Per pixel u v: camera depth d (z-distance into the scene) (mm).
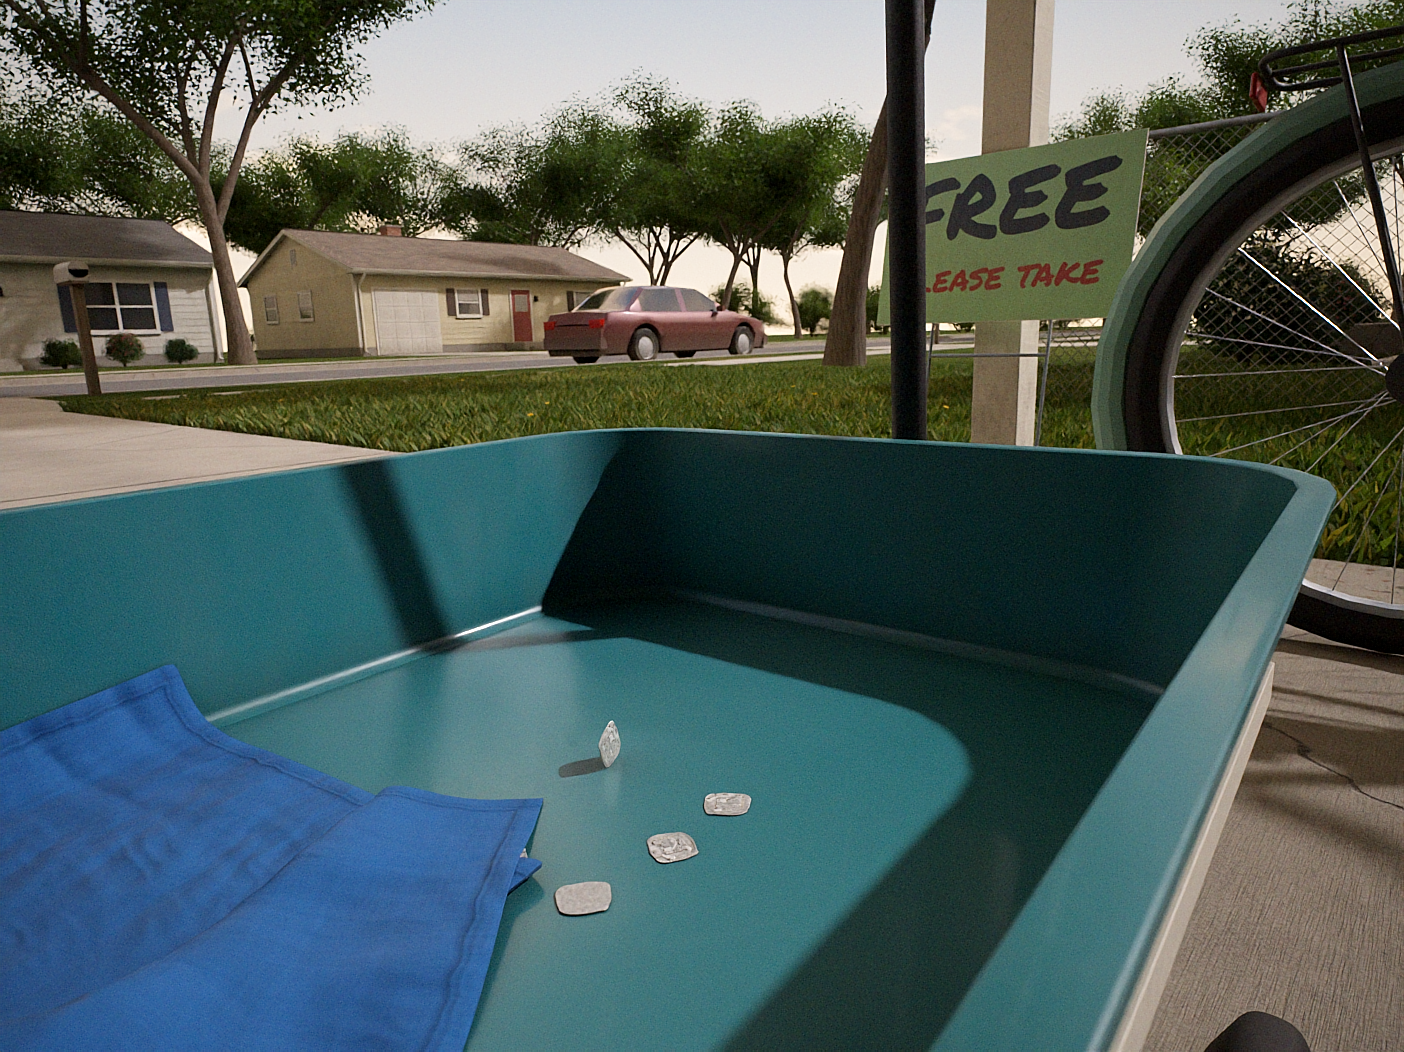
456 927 234
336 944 232
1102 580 394
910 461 446
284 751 351
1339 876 654
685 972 223
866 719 364
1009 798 300
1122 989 77
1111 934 83
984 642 429
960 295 1618
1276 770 809
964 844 274
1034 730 350
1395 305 1000
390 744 354
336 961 225
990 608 426
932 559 442
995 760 327
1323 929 598
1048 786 307
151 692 358
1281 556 213
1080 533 398
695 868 266
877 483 458
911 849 272
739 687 401
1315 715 918
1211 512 359
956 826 284
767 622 489
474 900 244
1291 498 284
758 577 509
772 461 497
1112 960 80
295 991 212
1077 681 396
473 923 236
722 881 259
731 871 264
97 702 344
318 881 251
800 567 491
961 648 434
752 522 509
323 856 261
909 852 271
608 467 547
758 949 230
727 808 298
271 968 218
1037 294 1526
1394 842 694
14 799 313
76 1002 178
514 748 348
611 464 547
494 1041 203
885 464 455
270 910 238
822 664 425
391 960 223
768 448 498
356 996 212
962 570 433
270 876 266
